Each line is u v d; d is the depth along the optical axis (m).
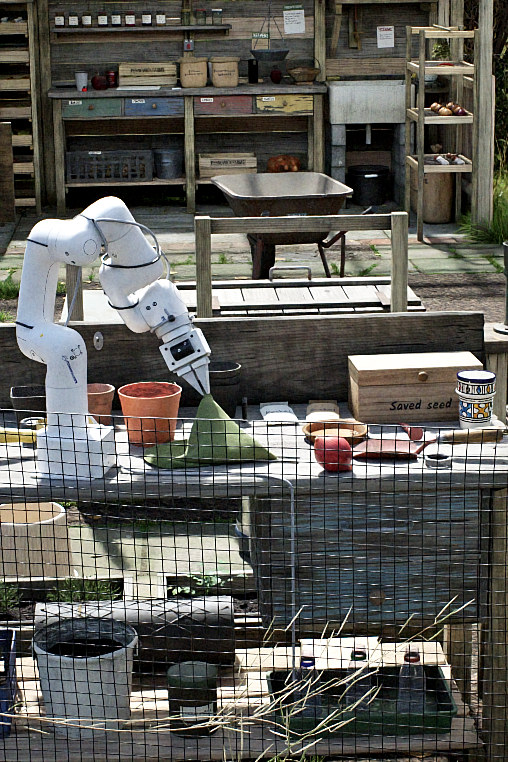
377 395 3.555
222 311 5.620
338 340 3.699
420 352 3.717
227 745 3.400
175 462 3.274
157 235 10.822
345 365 3.715
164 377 3.694
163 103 11.487
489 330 5.841
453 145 11.262
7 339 3.651
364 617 3.312
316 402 3.689
